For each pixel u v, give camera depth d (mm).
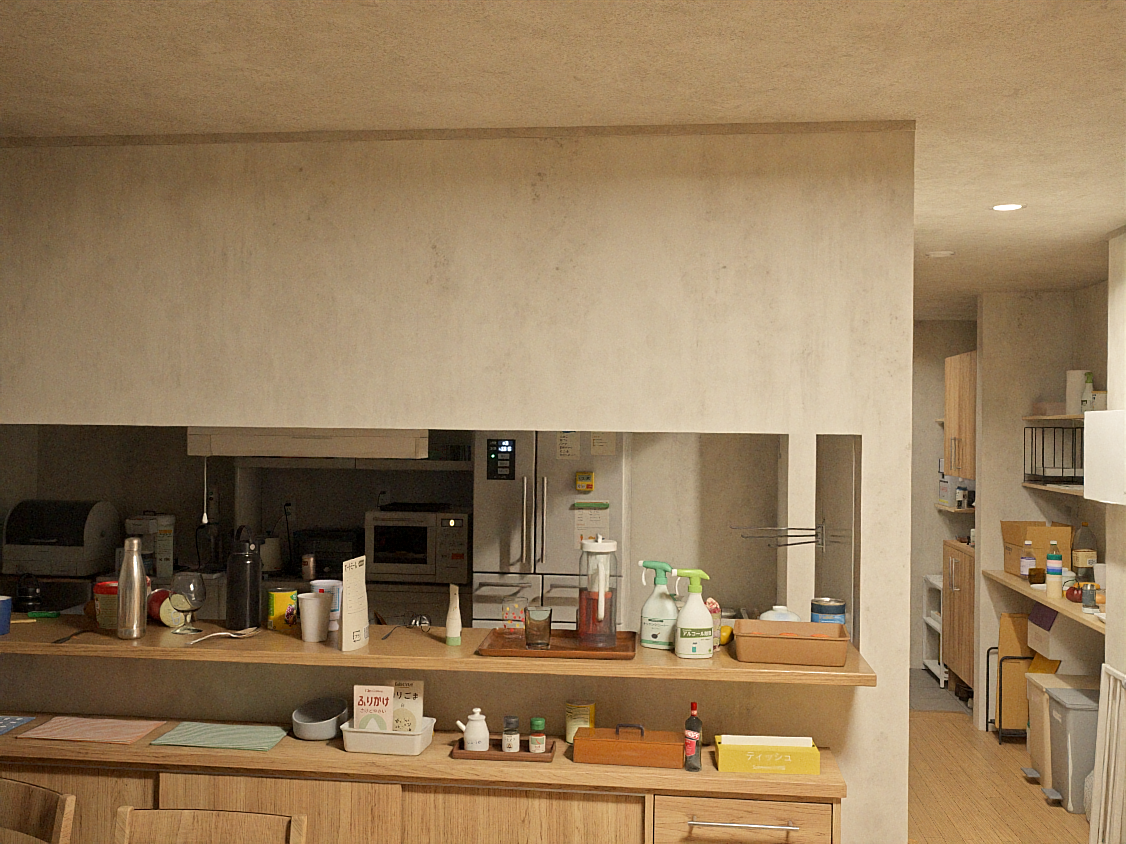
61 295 2959
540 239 2811
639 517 5320
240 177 2904
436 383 2839
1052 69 2309
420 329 2845
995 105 2568
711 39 2157
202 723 2842
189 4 2010
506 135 2811
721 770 2510
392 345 2853
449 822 2568
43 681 2956
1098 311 5555
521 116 2708
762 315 2744
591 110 2649
